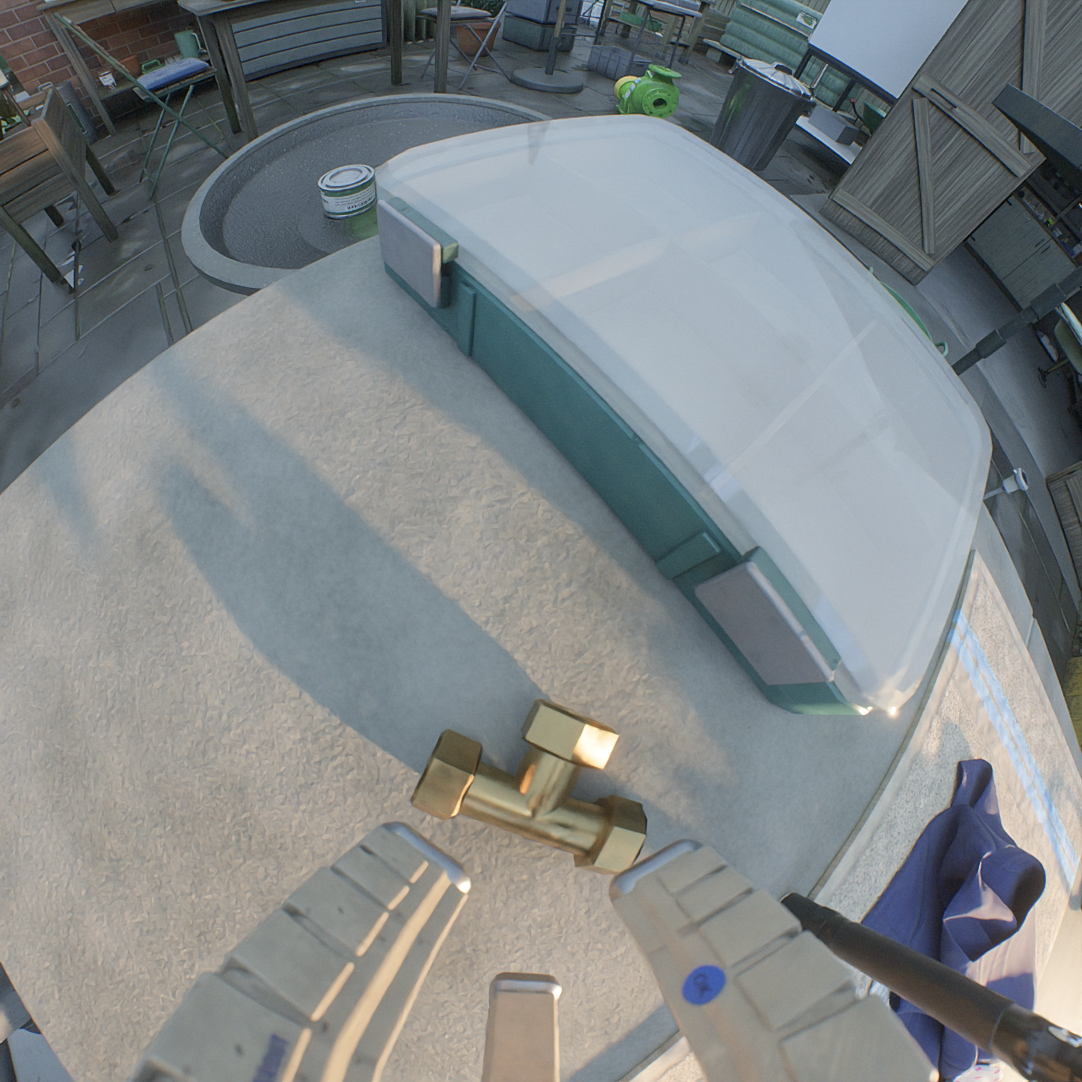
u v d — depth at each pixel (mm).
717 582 113
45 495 121
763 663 116
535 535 153
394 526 146
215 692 119
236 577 132
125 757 103
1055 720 172
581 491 161
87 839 88
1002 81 709
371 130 426
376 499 148
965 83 804
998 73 695
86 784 95
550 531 154
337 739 124
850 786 143
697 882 63
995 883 113
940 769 147
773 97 1390
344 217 395
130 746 105
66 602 113
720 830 132
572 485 161
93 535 123
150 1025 67
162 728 111
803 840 133
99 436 134
